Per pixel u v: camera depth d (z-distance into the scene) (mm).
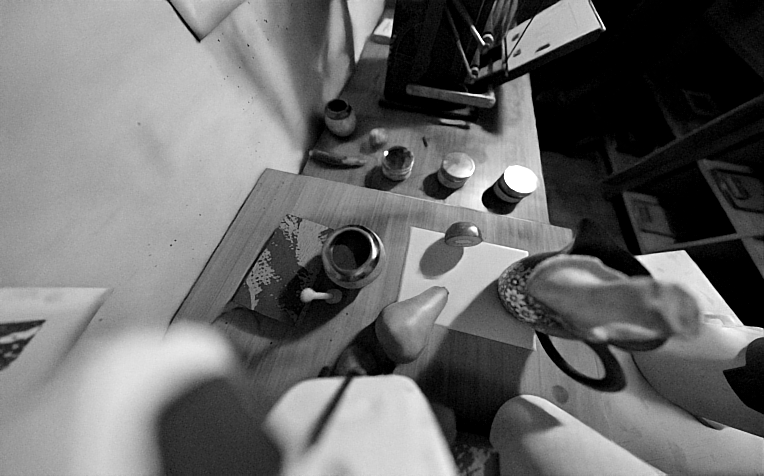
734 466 265
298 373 227
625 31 1518
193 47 225
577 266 146
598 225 172
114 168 185
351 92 603
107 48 166
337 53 557
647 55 1005
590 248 181
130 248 208
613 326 134
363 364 207
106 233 189
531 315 190
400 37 393
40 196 150
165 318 257
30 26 133
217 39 247
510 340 243
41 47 138
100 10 159
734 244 826
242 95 297
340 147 508
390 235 300
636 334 126
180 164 237
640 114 1473
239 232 300
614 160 1334
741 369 228
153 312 242
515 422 191
